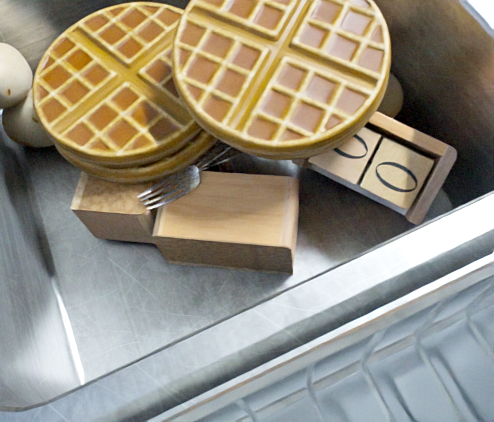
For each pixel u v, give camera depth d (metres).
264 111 0.386
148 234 0.471
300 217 0.494
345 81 0.390
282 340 0.285
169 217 0.432
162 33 0.472
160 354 0.287
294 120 0.383
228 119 0.385
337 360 0.273
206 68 0.401
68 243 0.507
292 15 0.415
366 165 0.453
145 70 0.455
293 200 0.429
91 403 0.279
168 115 0.430
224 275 0.476
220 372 0.282
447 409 0.259
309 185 0.508
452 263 0.296
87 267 0.494
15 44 0.533
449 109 0.445
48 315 0.449
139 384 0.281
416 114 0.497
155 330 0.459
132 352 0.453
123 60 0.461
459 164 0.461
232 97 0.390
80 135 0.429
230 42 0.407
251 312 0.292
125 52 0.467
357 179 0.431
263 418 0.266
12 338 0.373
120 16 0.486
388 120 0.420
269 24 0.411
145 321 0.464
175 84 0.404
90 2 0.531
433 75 0.448
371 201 0.494
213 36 0.410
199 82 0.396
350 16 0.410
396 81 0.492
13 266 0.427
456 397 0.261
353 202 0.495
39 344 0.408
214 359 0.283
